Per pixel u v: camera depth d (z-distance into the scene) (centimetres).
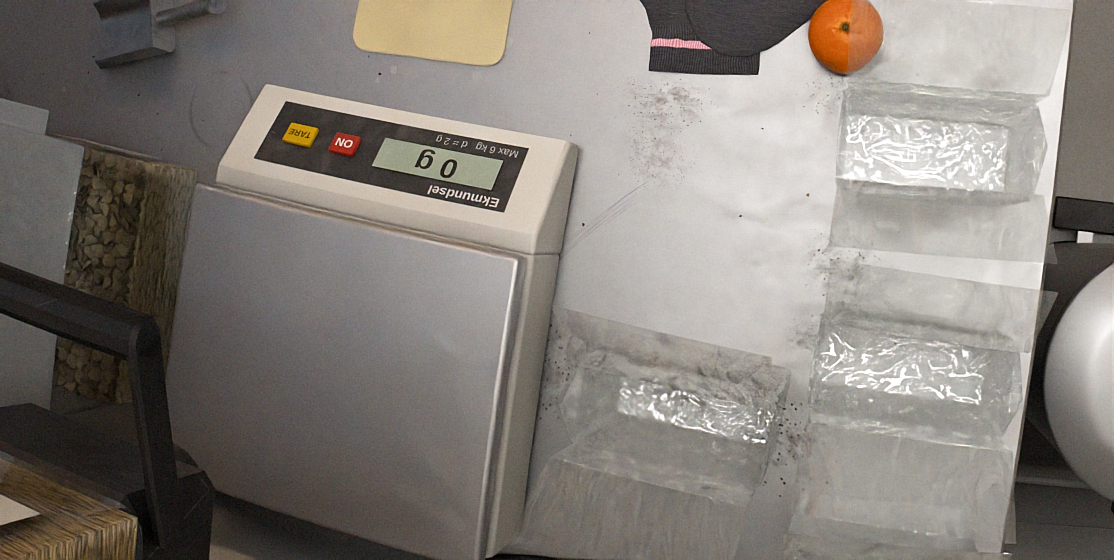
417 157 75.4
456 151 76.3
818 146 81.1
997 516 74.3
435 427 66.0
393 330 67.6
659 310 78.4
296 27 84.0
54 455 30.5
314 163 74.2
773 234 79.6
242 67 83.2
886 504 74.7
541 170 75.8
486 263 68.6
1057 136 80.9
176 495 31.0
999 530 74.0
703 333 77.9
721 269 79.0
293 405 66.3
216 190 70.0
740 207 80.1
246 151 74.3
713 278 78.9
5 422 31.7
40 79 83.3
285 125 76.4
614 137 81.5
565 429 76.3
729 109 81.8
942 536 74.0
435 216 72.1
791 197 80.2
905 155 80.8
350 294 68.2
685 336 77.9
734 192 80.4
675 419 76.4
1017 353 77.2
